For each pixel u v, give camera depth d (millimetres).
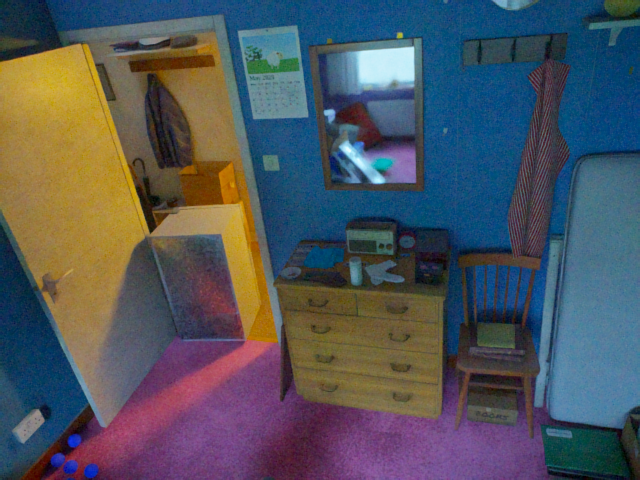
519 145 2209
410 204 2506
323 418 2736
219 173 4070
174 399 2989
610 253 2168
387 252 2510
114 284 2870
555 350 2387
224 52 2358
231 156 4285
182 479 2495
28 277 2332
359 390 2649
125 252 2957
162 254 3092
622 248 2145
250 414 2818
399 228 2595
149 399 3014
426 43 2102
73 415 2803
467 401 2576
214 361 3250
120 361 2941
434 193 2439
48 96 2374
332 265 2483
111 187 2822
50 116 2389
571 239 2206
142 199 4523
